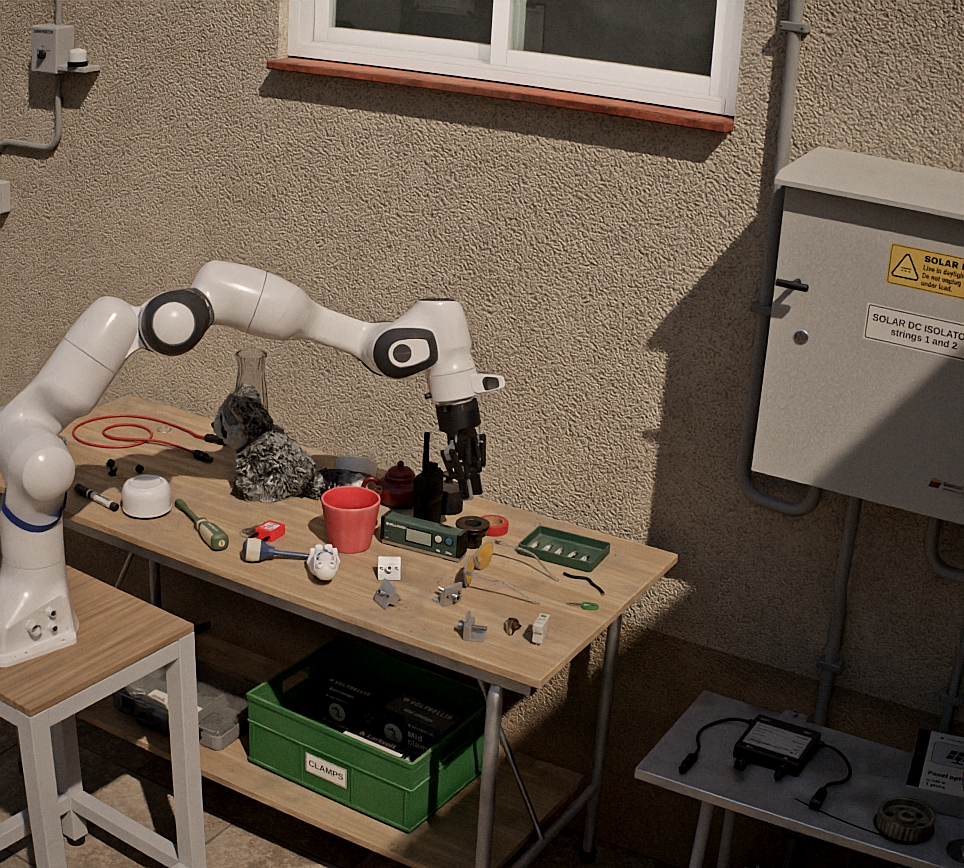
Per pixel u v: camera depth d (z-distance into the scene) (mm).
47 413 2365
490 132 2728
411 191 2855
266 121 2984
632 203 2625
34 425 2322
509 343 2844
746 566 2722
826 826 2349
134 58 3118
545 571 2643
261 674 3226
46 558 2381
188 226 3175
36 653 2374
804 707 2745
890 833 2310
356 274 2981
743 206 2518
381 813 2732
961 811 2368
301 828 3066
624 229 2648
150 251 3254
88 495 2796
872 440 2311
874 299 2241
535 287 2778
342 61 2884
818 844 2817
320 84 2890
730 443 2666
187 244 3191
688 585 2798
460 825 2749
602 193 2649
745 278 2556
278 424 3206
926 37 2263
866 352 2273
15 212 3451
